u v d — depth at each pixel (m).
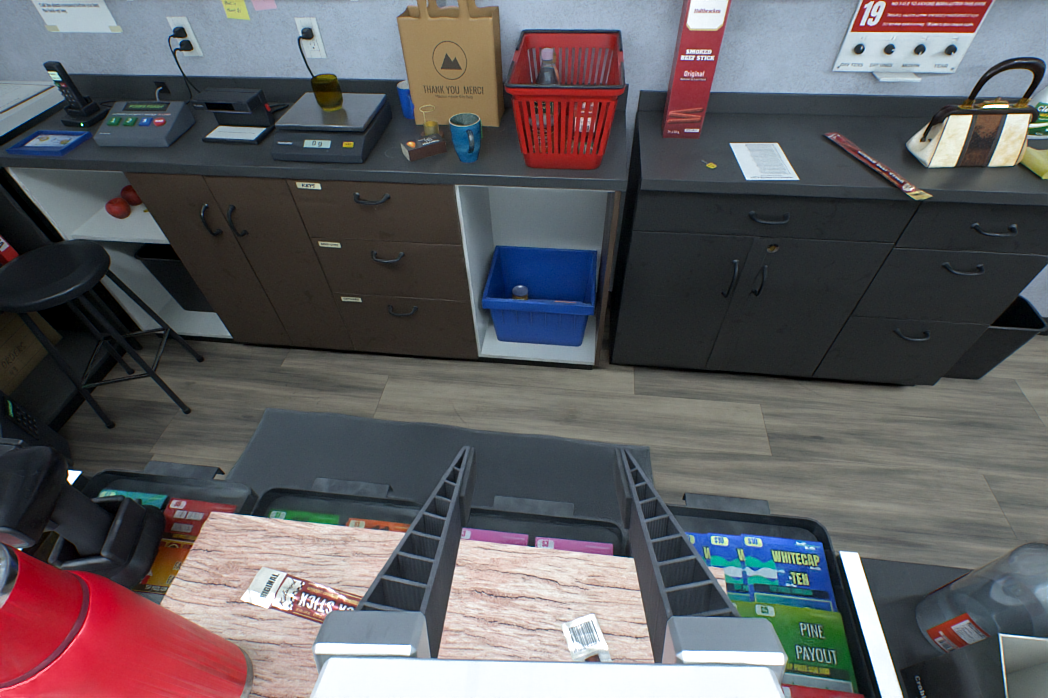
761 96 1.597
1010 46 1.438
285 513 0.710
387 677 0.104
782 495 1.723
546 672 0.105
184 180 1.578
